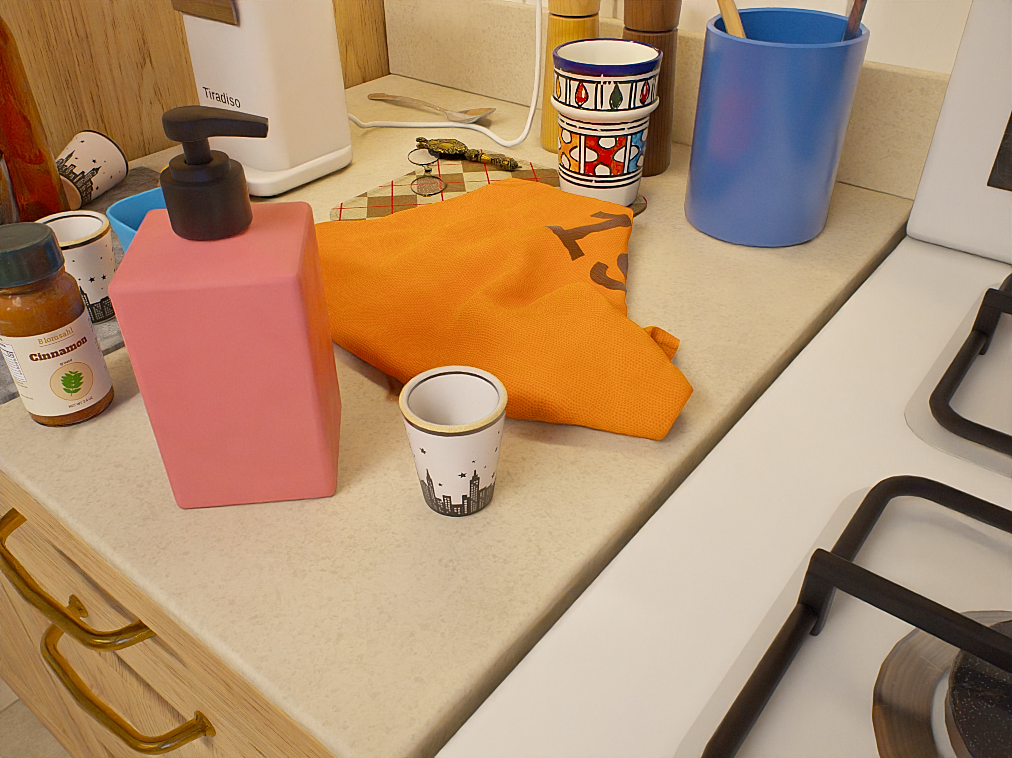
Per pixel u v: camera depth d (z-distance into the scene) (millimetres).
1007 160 583
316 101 717
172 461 395
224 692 374
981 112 581
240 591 375
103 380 472
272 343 365
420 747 321
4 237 425
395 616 363
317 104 719
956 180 611
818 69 558
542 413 458
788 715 327
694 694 336
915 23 651
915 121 673
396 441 458
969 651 311
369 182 745
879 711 325
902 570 385
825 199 628
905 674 337
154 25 769
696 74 769
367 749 314
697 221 655
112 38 744
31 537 649
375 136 838
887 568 386
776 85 566
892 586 324
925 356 525
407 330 534
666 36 686
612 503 418
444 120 874
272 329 361
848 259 621
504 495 423
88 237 513
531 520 409
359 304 545
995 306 505
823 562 335
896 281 602
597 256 589
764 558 393
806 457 450
